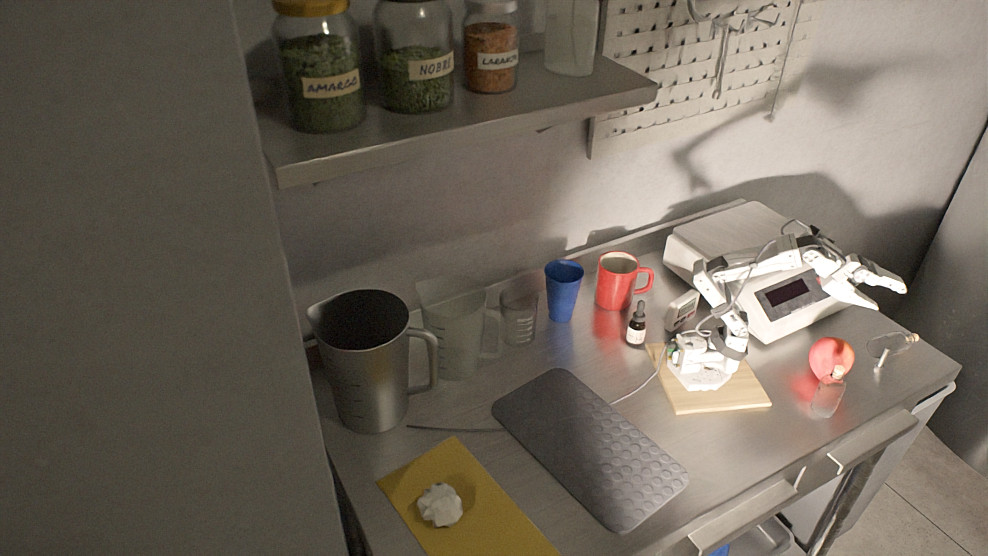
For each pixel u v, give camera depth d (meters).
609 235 1.494
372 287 1.240
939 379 1.241
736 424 1.147
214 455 0.707
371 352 0.991
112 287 0.556
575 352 1.280
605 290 1.353
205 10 0.481
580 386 1.204
